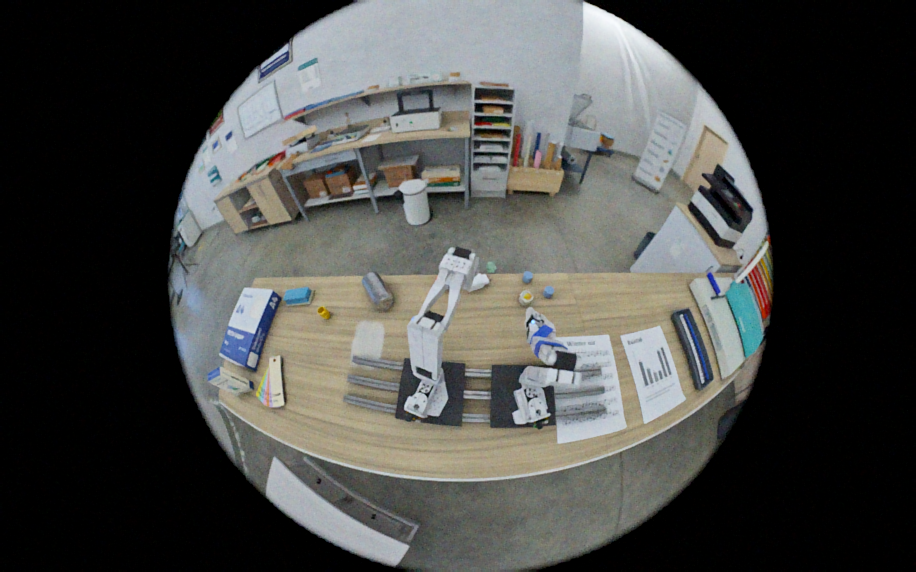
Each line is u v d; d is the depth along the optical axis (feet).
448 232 7.106
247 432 2.729
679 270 3.876
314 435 1.279
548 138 6.986
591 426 1.402
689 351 1.608
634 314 2.044
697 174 11.220
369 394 1.579
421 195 6.455
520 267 6.237
